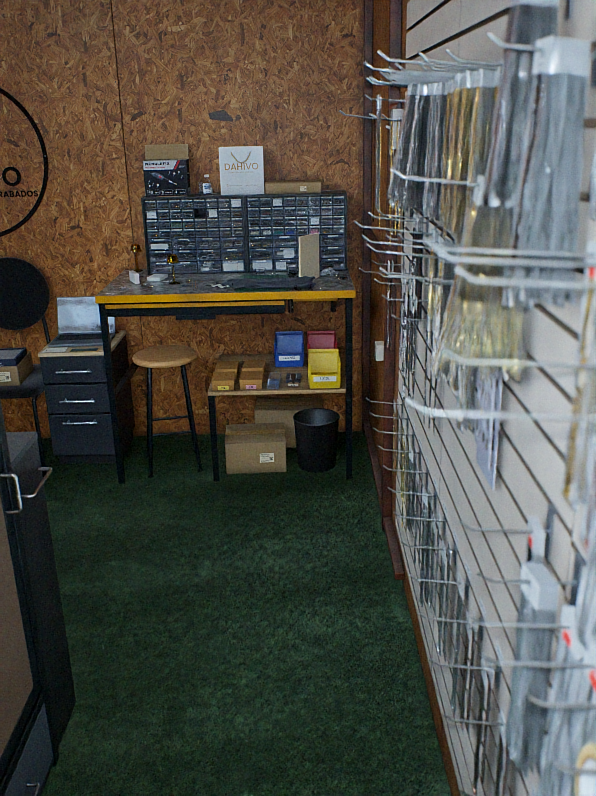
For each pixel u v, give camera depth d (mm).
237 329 4134
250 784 2056
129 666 2513
